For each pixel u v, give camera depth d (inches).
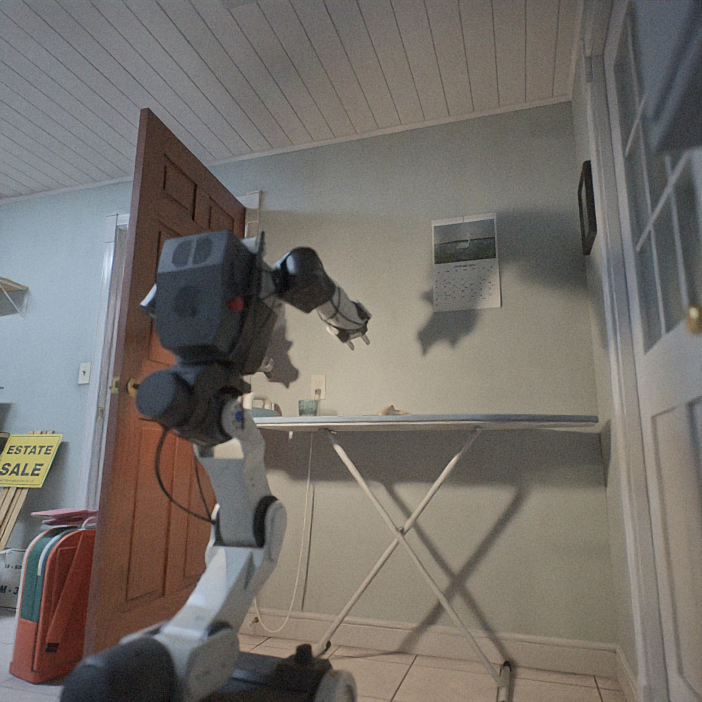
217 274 49.88
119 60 83.36
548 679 70.71
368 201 98.29
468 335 87.53
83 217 119.71
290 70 85.12
